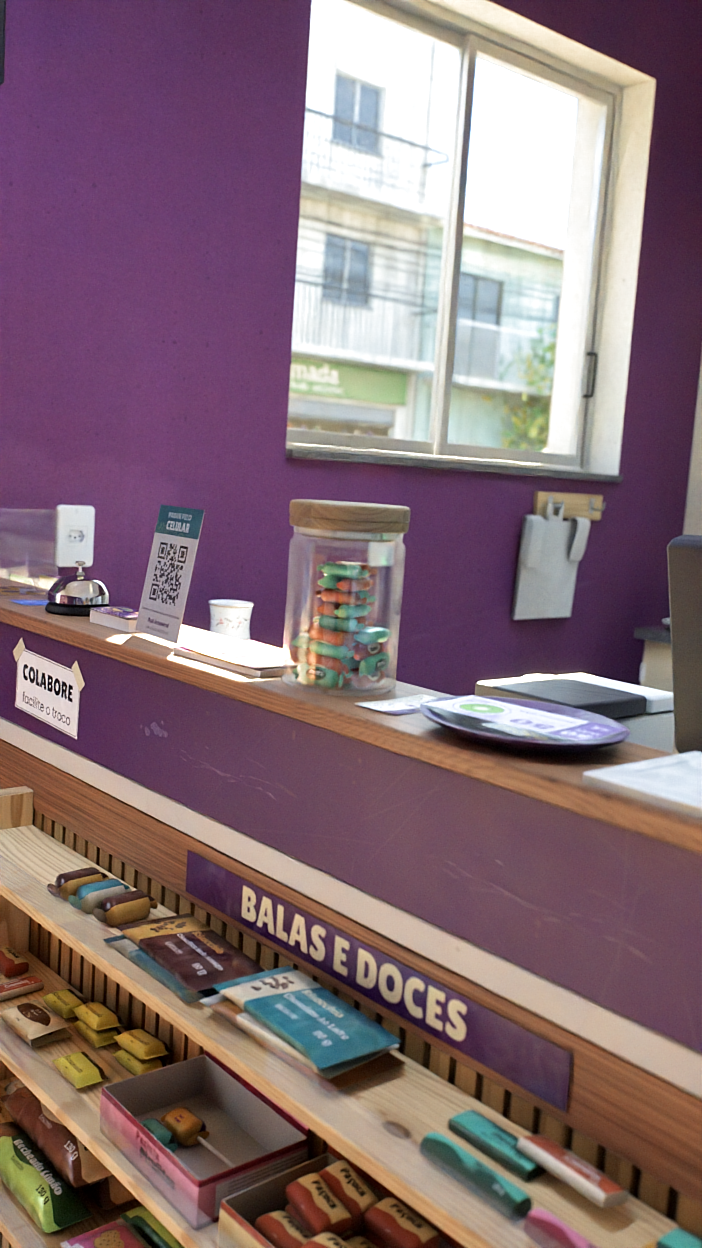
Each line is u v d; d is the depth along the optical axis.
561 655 3.225
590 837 0.789
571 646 3.248
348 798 0.985
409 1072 0.917
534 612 3.075
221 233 2.316
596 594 3.290
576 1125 0.810
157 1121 1.078
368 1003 0.977
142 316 2.227
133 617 1.371
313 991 0.977
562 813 0.807
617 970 0.776
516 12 2.761
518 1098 0.853
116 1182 1.238
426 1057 0.934
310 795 1.025
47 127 2.052
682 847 0.727
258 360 2.418
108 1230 1.141
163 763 1.214
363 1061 0.898
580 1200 0.766
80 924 1.164
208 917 1.171
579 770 0.830
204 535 2.392
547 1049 0.824
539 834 0.824
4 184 2.016
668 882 0.743
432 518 2.818
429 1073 0.917
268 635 2.539
